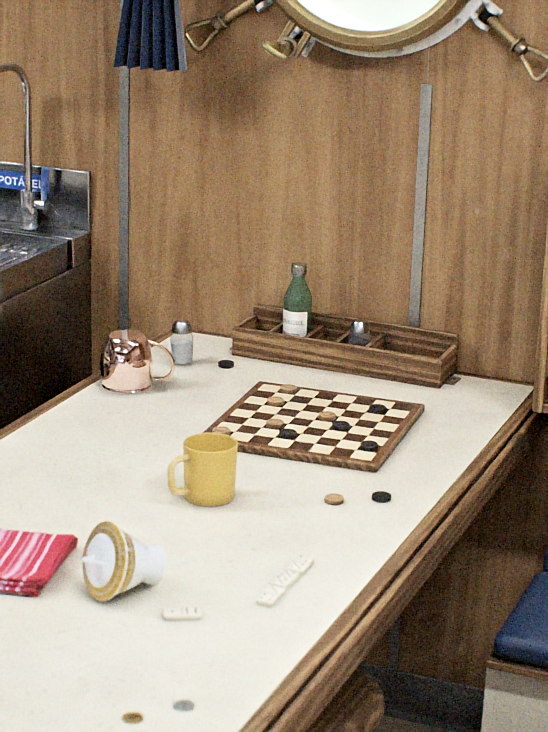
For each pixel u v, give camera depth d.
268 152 3.080
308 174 3.061
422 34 2.836
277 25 2.998
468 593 3.186
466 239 2.977
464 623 3.208
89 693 1.917
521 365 3.006
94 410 2.804
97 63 3.165
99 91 3.181
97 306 3.325
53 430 2.710
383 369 2.986
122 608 2.123
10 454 2.606
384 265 3.055
